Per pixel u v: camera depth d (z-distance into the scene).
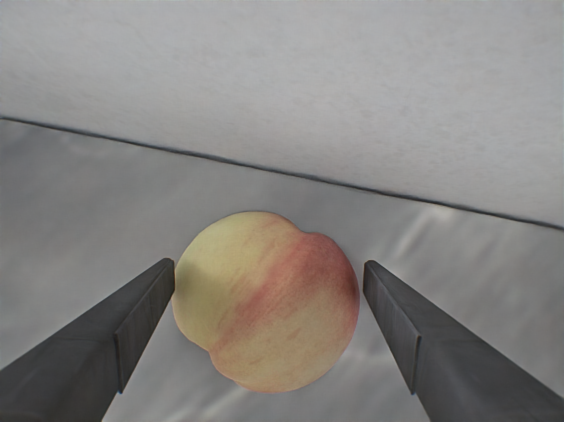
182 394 0.215
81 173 0.236
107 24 0.142
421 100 0.153
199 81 0.169
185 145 0.244
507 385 0.087
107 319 0.114
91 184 0.235
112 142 0.242
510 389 0.085
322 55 0.138
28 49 0.167
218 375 0.218
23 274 0.221
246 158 0.247
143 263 0.228
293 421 0.216
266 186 0.244
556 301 0.242
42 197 0.232
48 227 0.228
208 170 0.243
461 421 0.086
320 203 0.244
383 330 0.143
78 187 0.234
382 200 0.247
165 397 0.214
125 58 0.161
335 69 0.144
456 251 0.244
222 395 0.216
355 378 0.224
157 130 0.229
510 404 0.080
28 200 0.230
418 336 0.111
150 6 0.129
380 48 0.129
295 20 0.124
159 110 0.203
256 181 0.244
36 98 0.215
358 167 0.229
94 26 0.144
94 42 0.154
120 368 0.111
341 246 0.239
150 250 0.230
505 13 0.106
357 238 0.241
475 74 0.132
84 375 0.092
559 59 0.118
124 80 0.179
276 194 0.243
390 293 0.141
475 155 0.188
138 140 0.250
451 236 0.246
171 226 0.234
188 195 0.239
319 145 0.209
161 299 0.153
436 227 0.246
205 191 0.240
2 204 0.229
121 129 0.237
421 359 0.110
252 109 0.185
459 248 0.245
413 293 0.138
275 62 0.146
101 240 0.229
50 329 0.216
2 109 0.240
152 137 0.241
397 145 0.193
